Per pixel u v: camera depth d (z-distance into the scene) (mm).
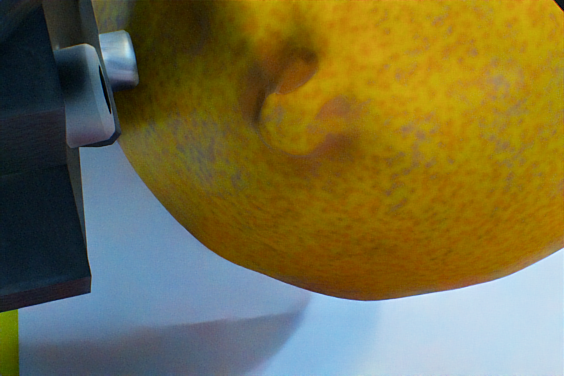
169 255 218
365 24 123
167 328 222
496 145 130
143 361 222
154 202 214
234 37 129
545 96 129
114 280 217
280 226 137
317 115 123
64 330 217
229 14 129
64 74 80
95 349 219
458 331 238
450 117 127
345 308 230
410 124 125
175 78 135
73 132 81
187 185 142
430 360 238
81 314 217
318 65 123
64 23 99
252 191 134
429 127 126
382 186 129
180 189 144
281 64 126
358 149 126
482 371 242
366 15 124
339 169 128
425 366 238
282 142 125
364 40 123
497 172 132
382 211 132
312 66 124
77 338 218
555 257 239
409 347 236
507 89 128
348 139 125
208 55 132
